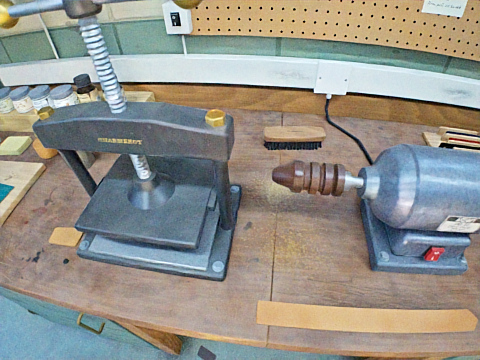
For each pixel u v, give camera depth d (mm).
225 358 1040
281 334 347
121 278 405
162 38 646
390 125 694
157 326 362
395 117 695
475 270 393
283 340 341
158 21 615
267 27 574
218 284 399
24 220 484
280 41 618
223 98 733
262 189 535
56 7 210
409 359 635
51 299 378
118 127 293
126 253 404
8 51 705
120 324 662
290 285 396
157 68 675
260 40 622
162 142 302
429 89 606
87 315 633
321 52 622
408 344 325
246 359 1037
